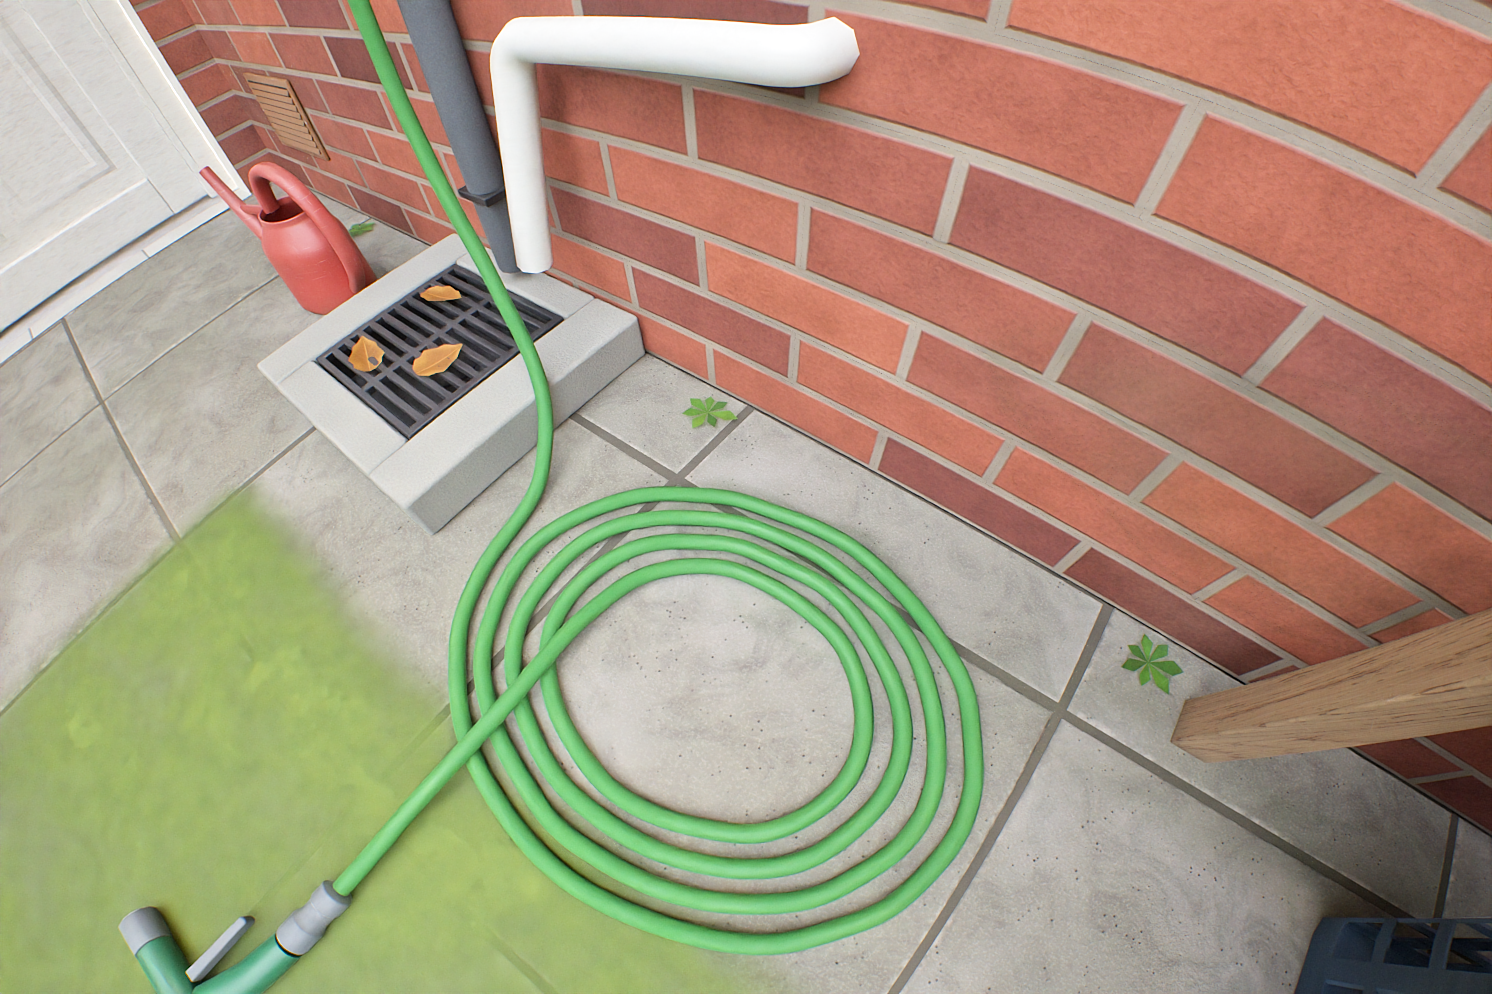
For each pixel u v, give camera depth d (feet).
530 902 1.379
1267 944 1.218
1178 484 1.320
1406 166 0.612
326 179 3.289
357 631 1.821
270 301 2.873
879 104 1.098
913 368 1.629
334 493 2.133
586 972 1.285
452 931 1.330
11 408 2.546
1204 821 1.425
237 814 1.467
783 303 1.756
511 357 2.191
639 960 1.304
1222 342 1.011
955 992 1.244
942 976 1.269
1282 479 1.114
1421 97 0.543
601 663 1.761
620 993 1.258
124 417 2.432
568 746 1.575
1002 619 1.809
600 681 1.731
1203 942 1.246
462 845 1.456
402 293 2.449
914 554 1.945
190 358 2.647
